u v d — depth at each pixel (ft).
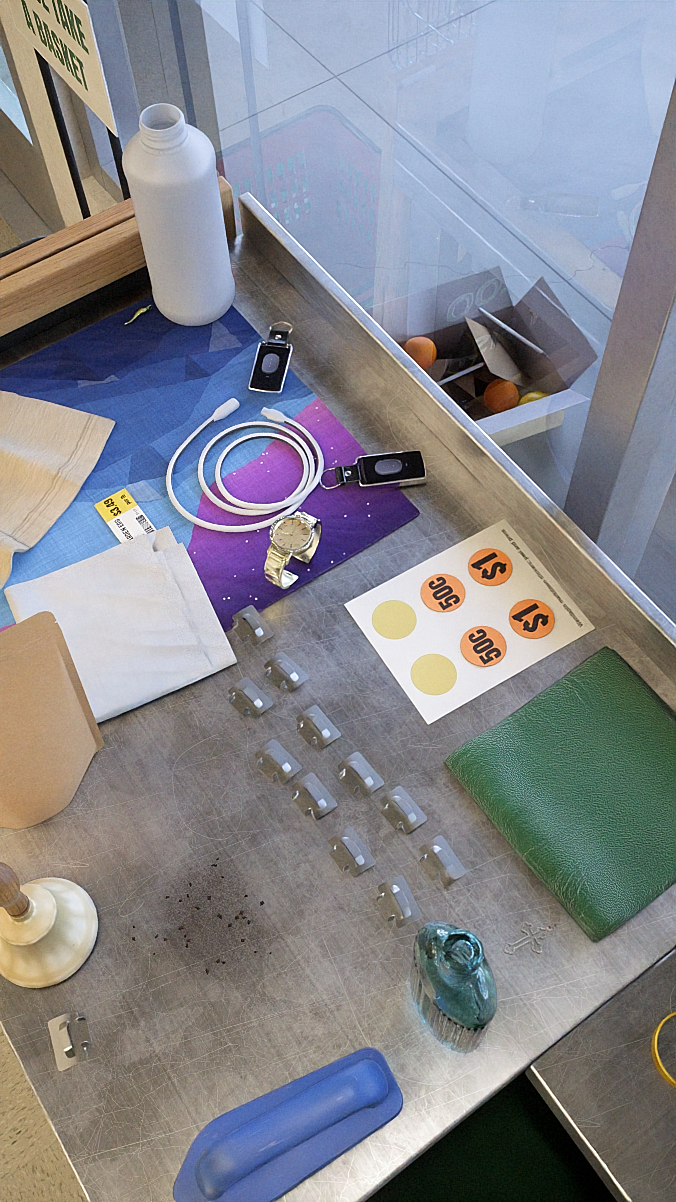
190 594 3.295
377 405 3.661
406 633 3.223
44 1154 5.182
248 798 2.985
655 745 3.006
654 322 2.741
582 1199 5.021
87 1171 2.550
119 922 2.828
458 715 3.092
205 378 3.733
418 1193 5.047
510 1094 5.239
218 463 3.526
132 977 2.760
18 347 3.829
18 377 3.750
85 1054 2.669
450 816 2.946
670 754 2.991
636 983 2.723
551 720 3.056
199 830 2.944
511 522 3.413
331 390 3.698
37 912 2.643
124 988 2.747
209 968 2.765
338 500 3.466
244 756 3.047
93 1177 2.544
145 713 3.120
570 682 3.116
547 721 3.056
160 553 3.367
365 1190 2.516
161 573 3.326
